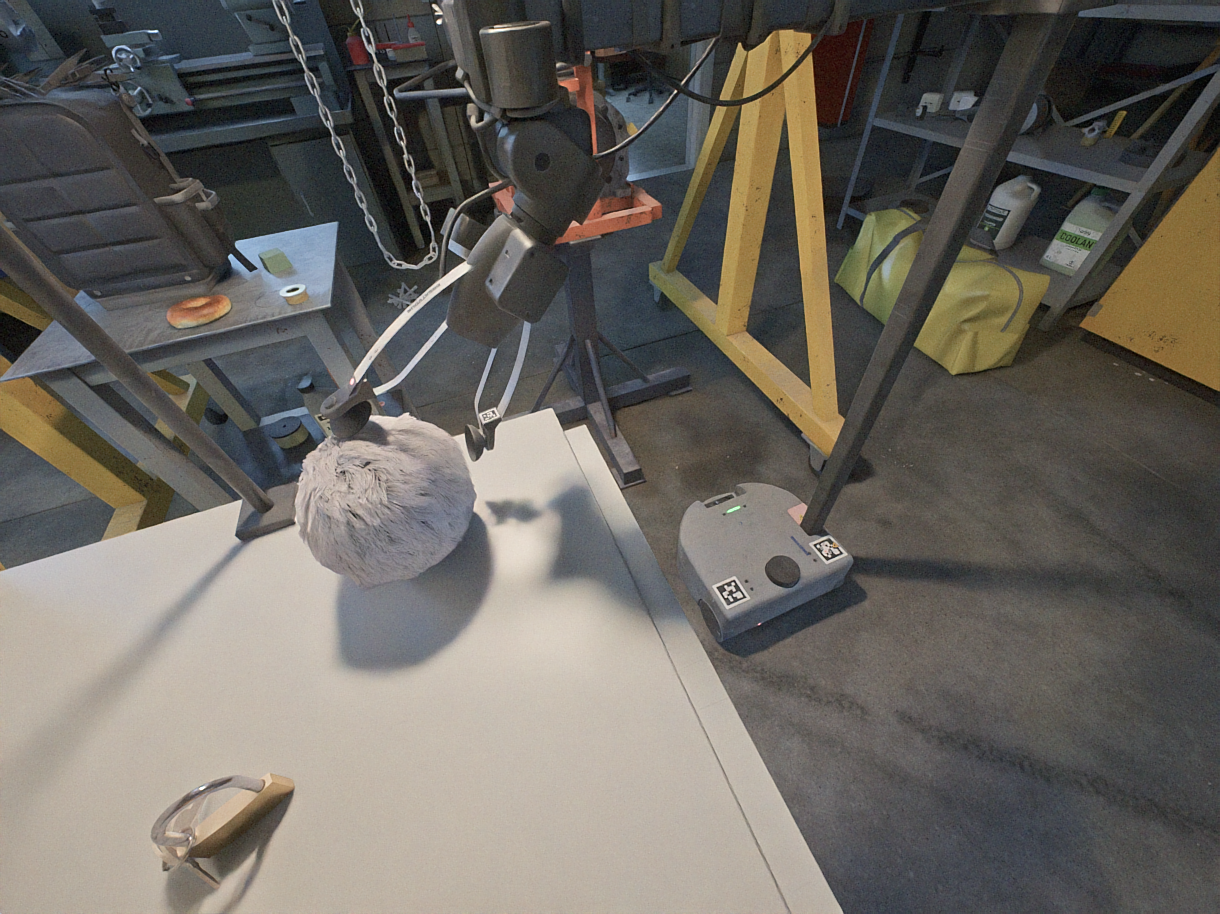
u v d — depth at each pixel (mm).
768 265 2365
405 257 2772
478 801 334
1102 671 994
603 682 383
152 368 904
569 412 1608
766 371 1459
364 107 2650
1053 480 1338
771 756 933
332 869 314
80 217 838
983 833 831
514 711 373
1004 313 1523
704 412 1645
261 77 2047
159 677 414
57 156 774
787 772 913
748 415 1618
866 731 951
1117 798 850
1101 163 1593
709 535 1111
